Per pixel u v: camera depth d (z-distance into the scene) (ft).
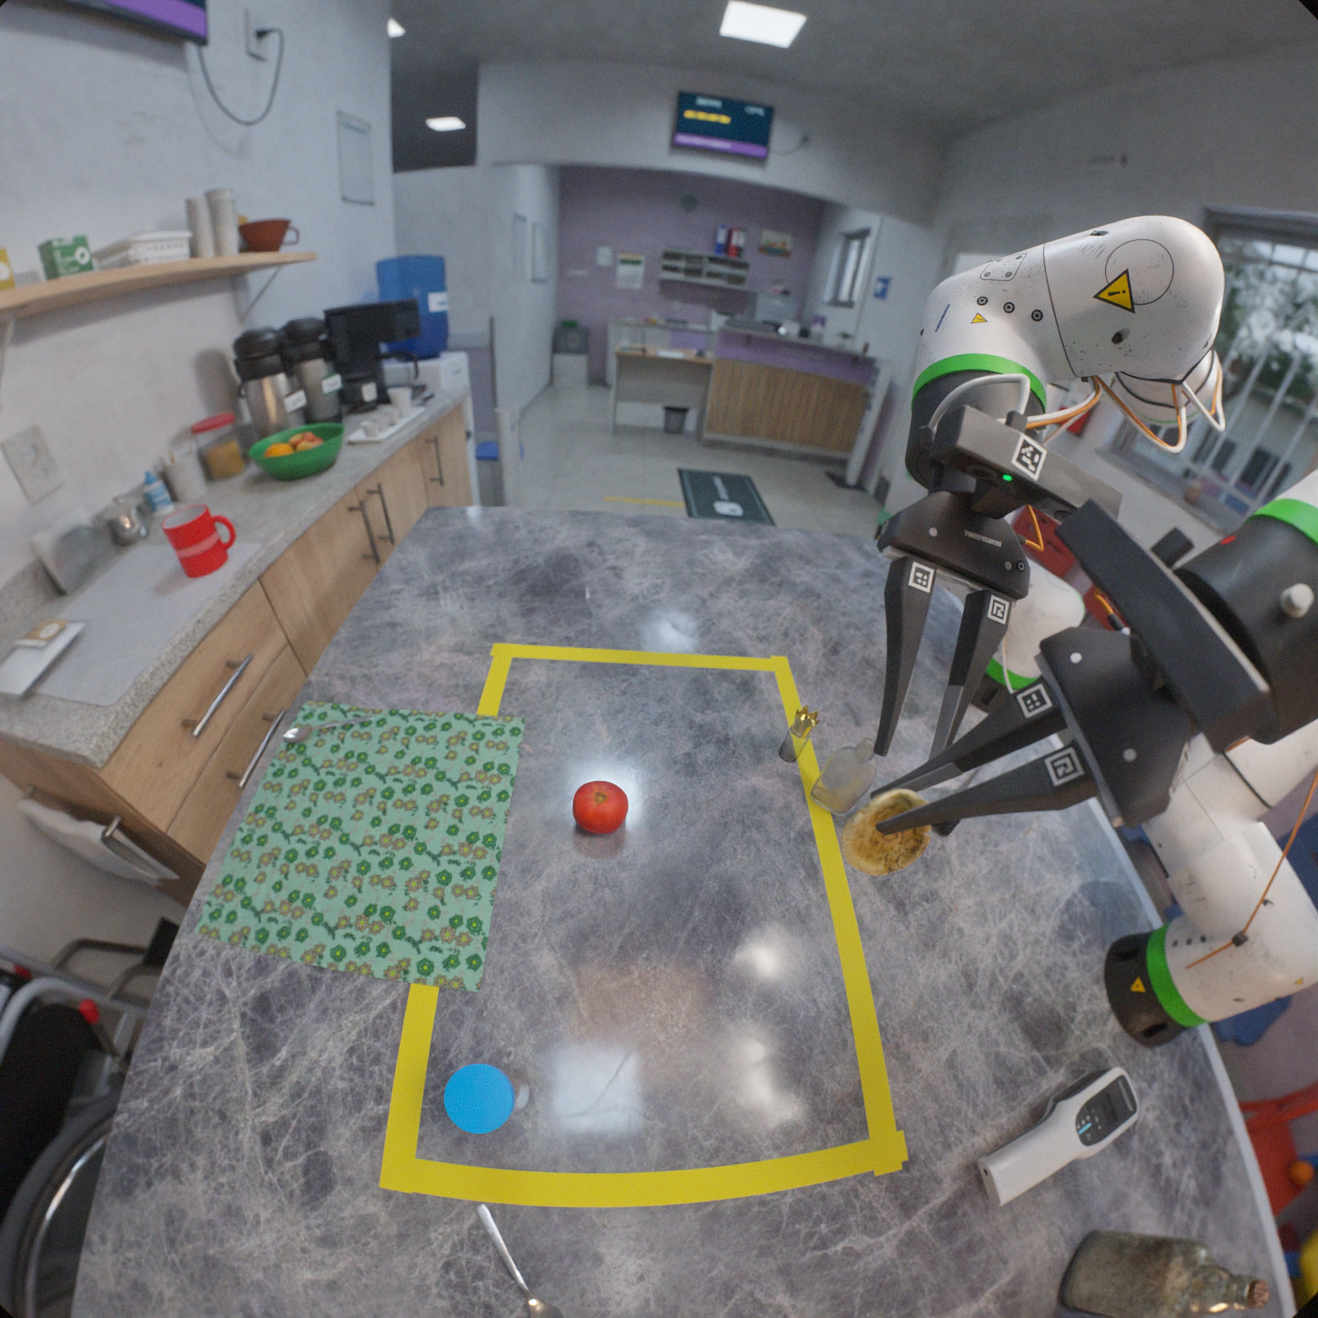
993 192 5.691
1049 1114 0.900
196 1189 0.606
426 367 4.902
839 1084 1.127
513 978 1.318
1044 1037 1.171
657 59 5.607
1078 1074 1.047
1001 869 1.708
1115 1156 0.795
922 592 0.896
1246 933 0.805
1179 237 0.438
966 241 6.775
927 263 8.187
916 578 0.896
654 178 12.961
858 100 5.958
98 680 1.321
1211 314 0.479
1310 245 1.539
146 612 1.653
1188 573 0.485
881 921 1.548
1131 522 4.424
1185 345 0.560
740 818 1.852
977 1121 0.992
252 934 1.228
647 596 2.910
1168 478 4.042
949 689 0.946
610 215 13.902
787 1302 0.647
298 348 3.096
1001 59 3.247
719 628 2.747
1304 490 0.339
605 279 15.615
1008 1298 0.546
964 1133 0.970
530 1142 0.961
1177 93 1.935
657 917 1.527
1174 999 0.984
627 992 1.328
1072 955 1.396
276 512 2.438
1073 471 0.665
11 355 1.122
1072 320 0.687
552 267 14.438
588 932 1.464
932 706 2.435
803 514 10.067
